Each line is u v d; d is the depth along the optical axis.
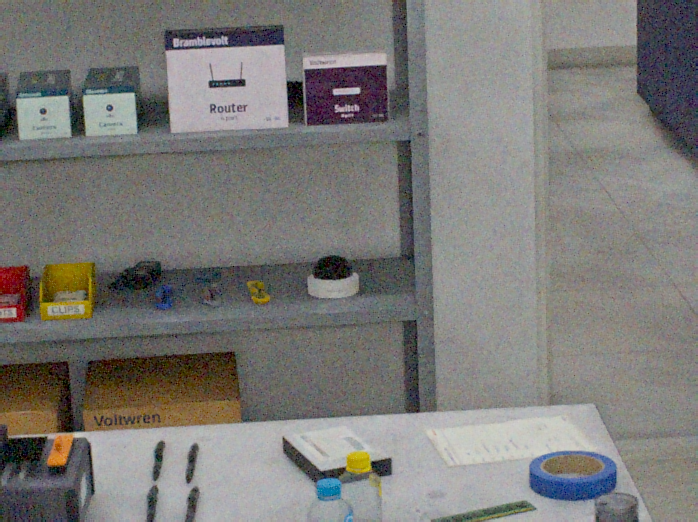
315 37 4.469
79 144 4.102
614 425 5.003
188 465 2.736
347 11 4.457
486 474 2.692
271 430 2.883
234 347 4.650
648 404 5.135
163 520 2.587
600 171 7.546
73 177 4.523
